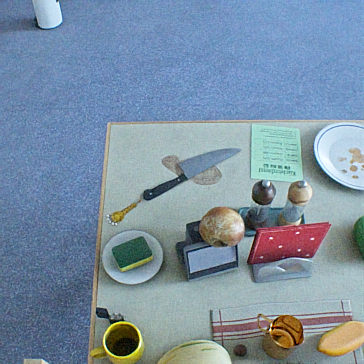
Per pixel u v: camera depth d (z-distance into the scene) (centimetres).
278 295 103.2
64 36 286.2
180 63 268.3
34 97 250.5
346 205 118.5
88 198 208.6
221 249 101.4
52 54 274.5
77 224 200.0
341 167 125.9
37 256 190.0
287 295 103.1
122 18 298.3
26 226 199.0
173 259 108.9
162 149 130.0
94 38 284.3
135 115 241.4
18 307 175.6
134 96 250.5
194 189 121.6
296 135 133.6
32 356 163.6
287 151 129.7
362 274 106.1
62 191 210.9
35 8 280.5
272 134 133.7
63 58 271.9
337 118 241.5
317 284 104.7
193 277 103.0
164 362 84.6
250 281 105.4
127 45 279.4
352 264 107.8
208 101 248.2
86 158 223.2
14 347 165.5
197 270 102.6
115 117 240.5
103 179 123.5
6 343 166.3
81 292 180.4
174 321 99.4
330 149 129.9
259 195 101.6
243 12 303.8
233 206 118.3
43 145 228.4
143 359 94.1
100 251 110.0
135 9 305.2
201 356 83.1
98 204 206.6
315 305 101.3
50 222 200.5
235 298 102.8
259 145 131.0
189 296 103.1
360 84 259.5
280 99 249.9
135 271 105.9
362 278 105.5
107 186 122.0
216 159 127.2
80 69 265.1
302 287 104.3
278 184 122.7
